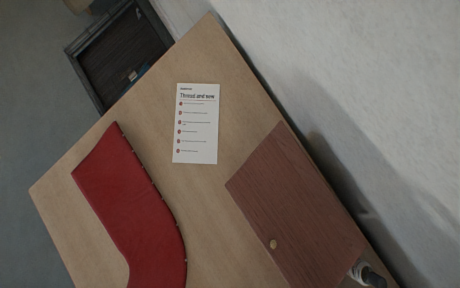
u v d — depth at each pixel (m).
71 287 1.160
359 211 0.470
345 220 0.396
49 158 1.256
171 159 0.501
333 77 0.311
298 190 0.404
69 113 1.292
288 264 0.387
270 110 0.514
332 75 0.310
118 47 1.329
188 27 0.950
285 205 0.400
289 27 0.336
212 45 0.538
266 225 0.396
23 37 1.361
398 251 0.418
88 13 1.359
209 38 0.541
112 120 0.515
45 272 1.172
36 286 1.163
